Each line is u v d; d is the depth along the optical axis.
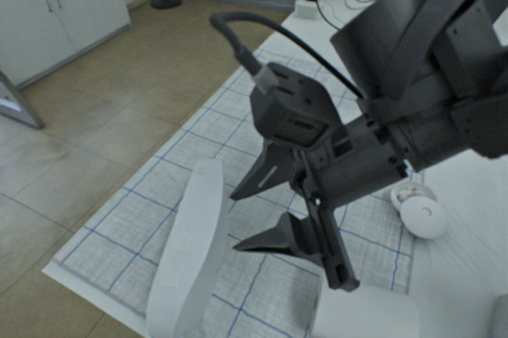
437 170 0.411
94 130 1.927
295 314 0.291
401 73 0.161
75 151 1.801
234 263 0.326
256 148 0.446
